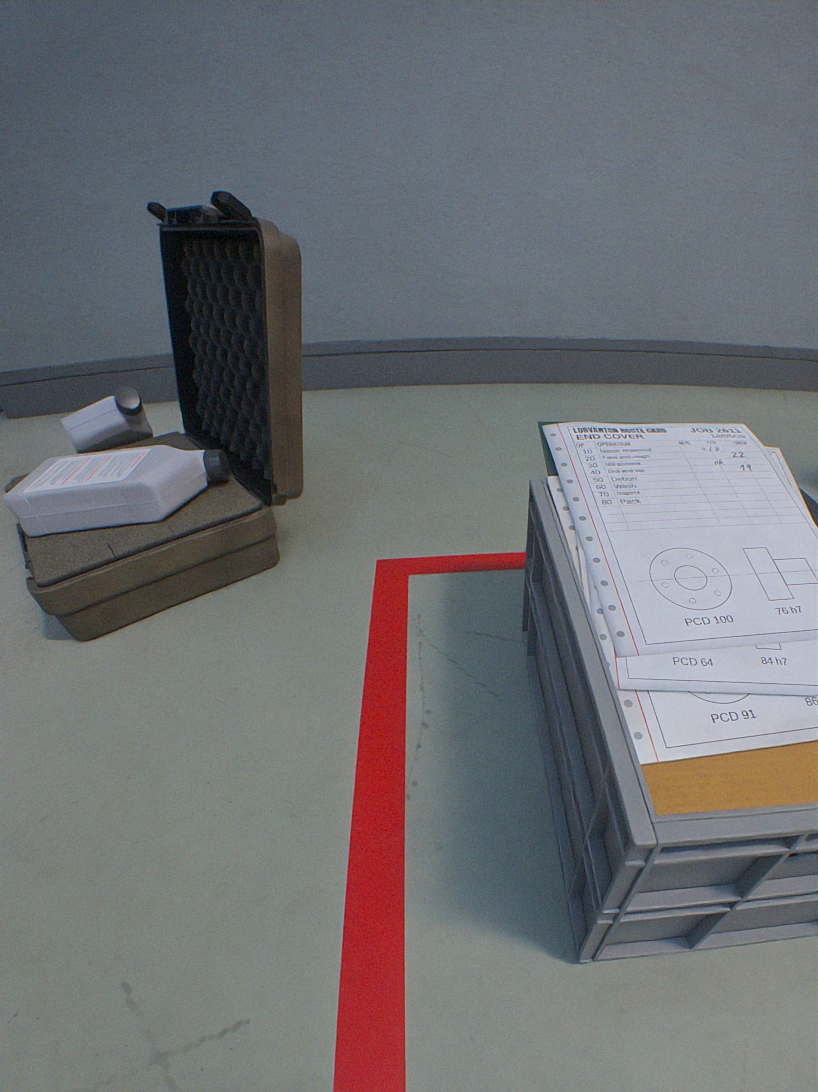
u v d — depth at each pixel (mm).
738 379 1445
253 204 1045
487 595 694
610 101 973
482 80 932
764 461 488
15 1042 330
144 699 558
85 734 522
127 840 441
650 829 230
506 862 436
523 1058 339
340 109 943
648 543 425
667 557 419
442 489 917
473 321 1286
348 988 366
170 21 803
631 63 927
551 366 1380
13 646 620
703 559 420
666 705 358
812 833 235
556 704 423
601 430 500
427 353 1322
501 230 1141
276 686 573
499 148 1022
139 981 363
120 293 1130
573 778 355
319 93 919
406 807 471
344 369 1327
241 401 735
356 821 459
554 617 453
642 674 365
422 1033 348
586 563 413
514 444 1075
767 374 1439
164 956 376
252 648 616
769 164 1071
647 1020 355
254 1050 337
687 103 981
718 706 359
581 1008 360
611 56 916
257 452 721
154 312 1172
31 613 668
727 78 950
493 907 410
